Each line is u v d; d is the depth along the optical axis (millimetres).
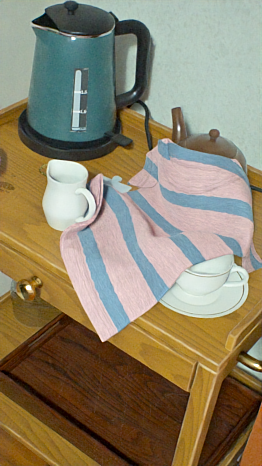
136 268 983
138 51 1228
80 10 1152
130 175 1204
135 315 945
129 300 956
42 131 1207
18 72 1344
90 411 1375
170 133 1280
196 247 953
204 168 1041
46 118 1190
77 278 983
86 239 1018
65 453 1304
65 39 1110
